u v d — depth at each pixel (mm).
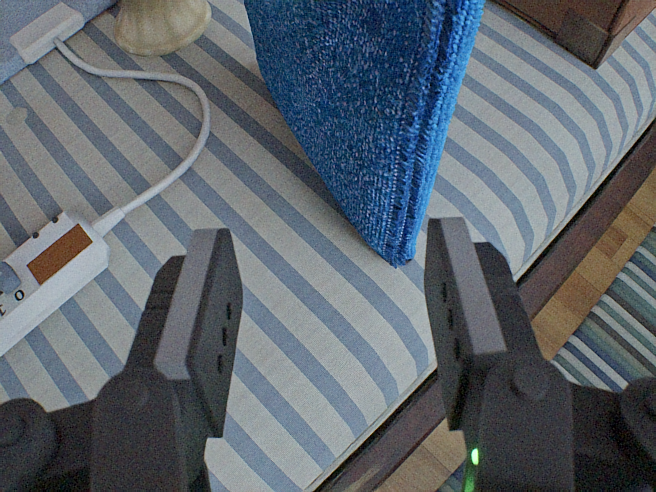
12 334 284
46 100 390
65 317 310
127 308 318
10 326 283
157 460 66
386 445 356
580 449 68
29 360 298
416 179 224
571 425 66
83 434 75
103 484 64
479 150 352
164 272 103
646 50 402
